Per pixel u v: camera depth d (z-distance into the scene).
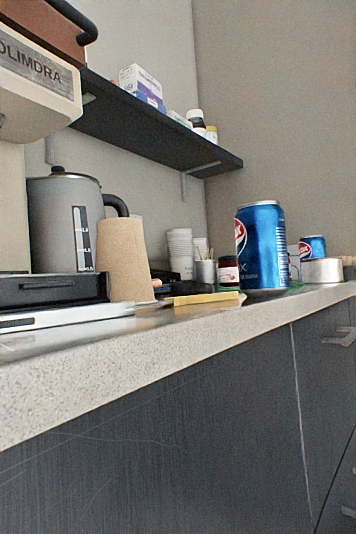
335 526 0.547
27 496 0.158
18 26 0.373
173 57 1.453
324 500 0.521
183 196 1.417
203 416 0.280
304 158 1.329
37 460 0.163
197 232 1.497
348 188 1.245
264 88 1.418
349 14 1.252
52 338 0.199
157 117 0.970
